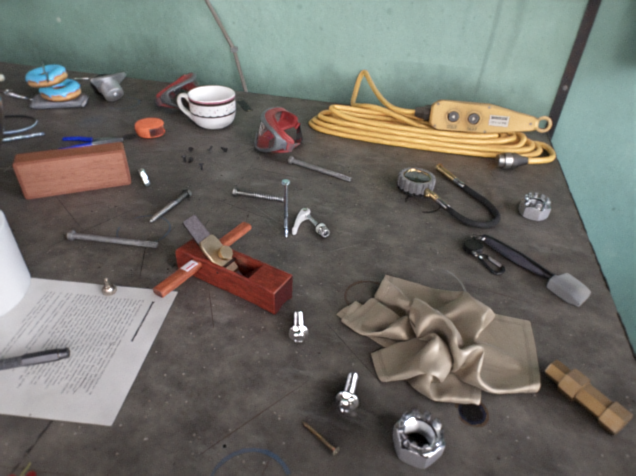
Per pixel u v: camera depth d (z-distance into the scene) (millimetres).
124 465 461
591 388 524
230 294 664
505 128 1022
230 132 1114
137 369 554
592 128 1207
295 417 511
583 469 475
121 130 1100
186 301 649
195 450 476
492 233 811
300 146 1065
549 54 1134
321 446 485
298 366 566
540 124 1232
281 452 478
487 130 1035
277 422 505
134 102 1248
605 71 1126
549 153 1070
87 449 473
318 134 1123
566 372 542
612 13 1057
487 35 1143
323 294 671
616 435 507
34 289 657
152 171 946
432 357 541
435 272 720
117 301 644
